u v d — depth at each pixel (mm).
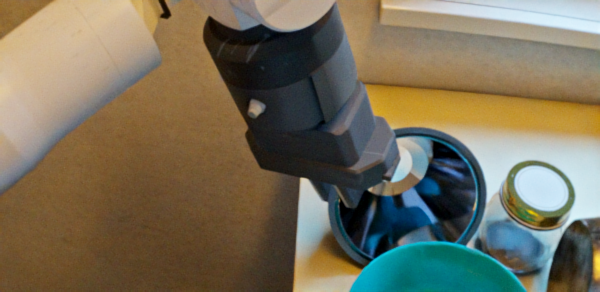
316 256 585
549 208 526
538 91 756
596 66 722
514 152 694
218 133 828
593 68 725
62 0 315
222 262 1043
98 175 899
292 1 332
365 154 470
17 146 299
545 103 757
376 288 515
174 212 952
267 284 1086
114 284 1117
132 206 947
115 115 811
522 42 705
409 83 757
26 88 296
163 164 875
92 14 309
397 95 747
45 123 307
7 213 981
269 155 496
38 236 1022
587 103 766
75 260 1068
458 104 743
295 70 389
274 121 422
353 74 434
